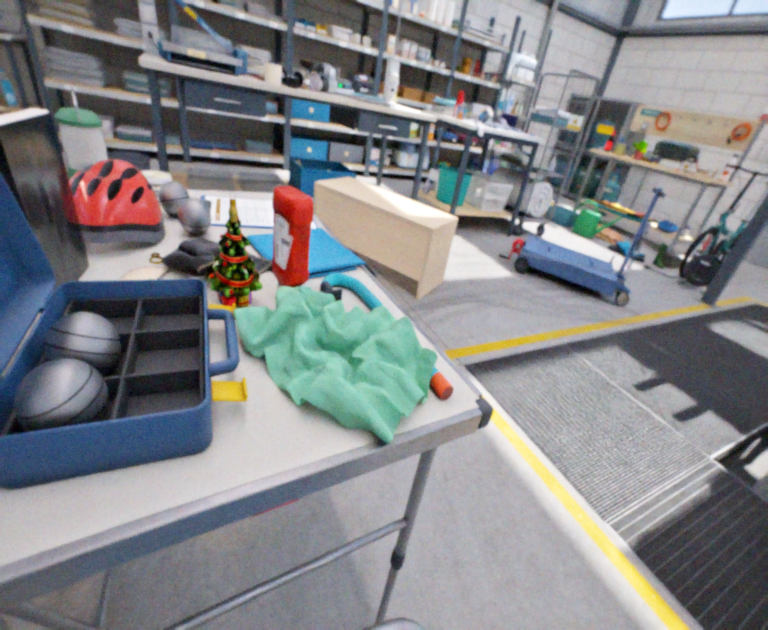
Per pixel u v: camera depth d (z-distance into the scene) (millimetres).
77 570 308
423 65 4874
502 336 2300
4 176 453
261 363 531
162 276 669
